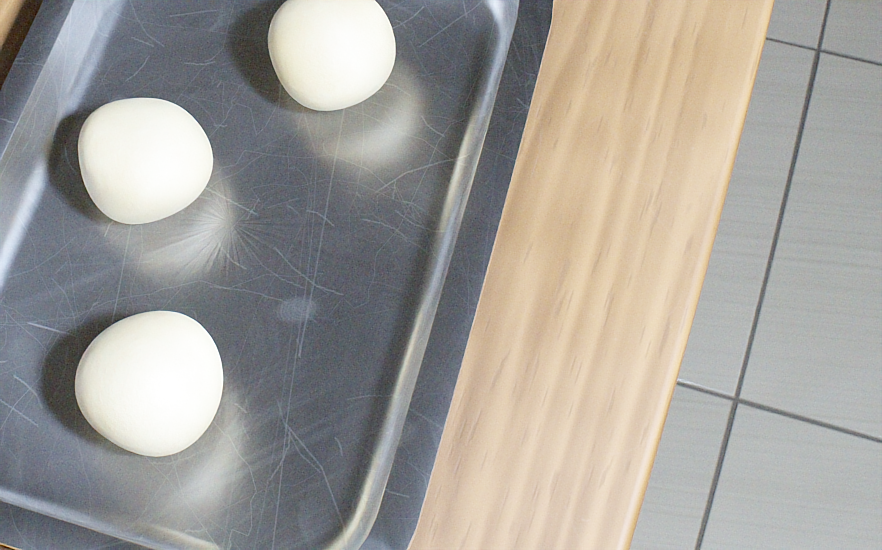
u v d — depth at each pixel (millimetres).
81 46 589
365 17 538
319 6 539
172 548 467
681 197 516
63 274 539
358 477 476
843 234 1369
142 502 483
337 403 493
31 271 542
